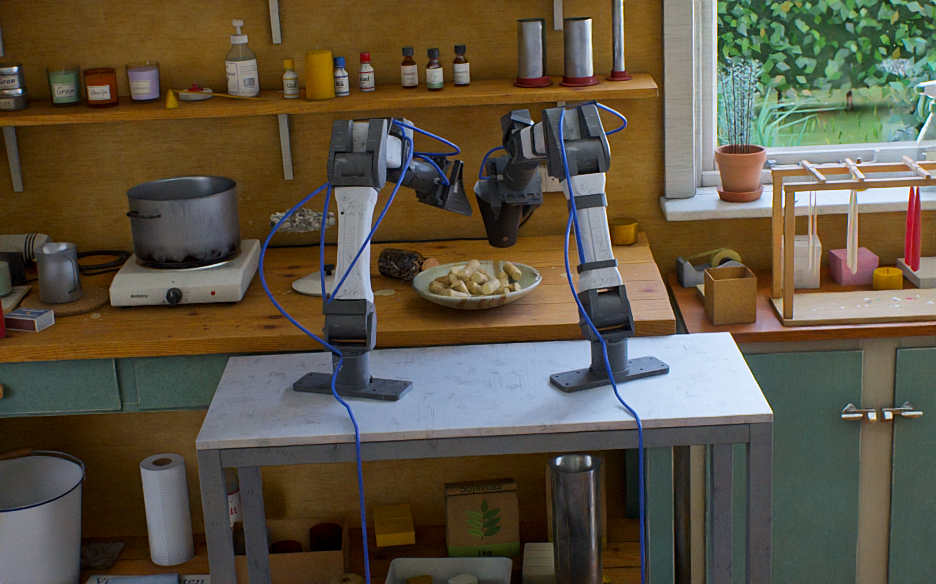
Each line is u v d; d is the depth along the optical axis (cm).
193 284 300.7
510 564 326.5
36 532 318.9
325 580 327.2
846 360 306.0
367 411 252.3
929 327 301.5
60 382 290.0
